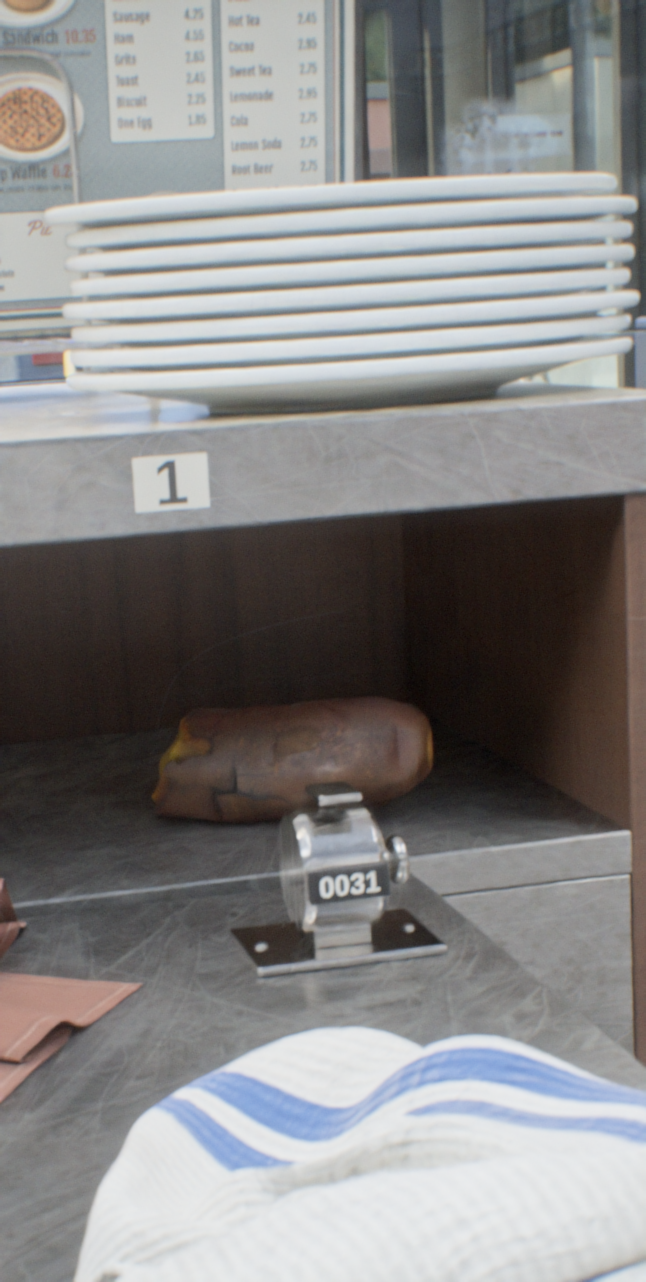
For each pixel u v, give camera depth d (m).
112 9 1.221
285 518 0.981
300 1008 0.827
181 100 1.249
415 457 0.988
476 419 0.991
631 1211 0.493
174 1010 0.834
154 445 0.961
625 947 1.070
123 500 0.963
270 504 0.978
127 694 1.370
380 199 0.978
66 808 1.177
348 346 0.987
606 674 1.065
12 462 0.949
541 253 1.009
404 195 0.977
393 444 0.985
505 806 1.121
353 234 0.994
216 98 1.253
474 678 1.271
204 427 0.967
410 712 1.107
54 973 0.889
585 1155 0.507
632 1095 0.604
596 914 1.062
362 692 1.404
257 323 0.990
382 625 1.397
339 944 0.887
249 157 1.270
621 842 1.057
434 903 0.955
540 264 1.011
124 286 1.009
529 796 1.139
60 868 1.053
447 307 0.993
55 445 0.951
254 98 1.258
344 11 1.252
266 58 1.251
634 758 1.048
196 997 0.847
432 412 0.986
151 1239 0.574
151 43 1.233
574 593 1.096
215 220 0.983
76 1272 0.615
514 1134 0.565
